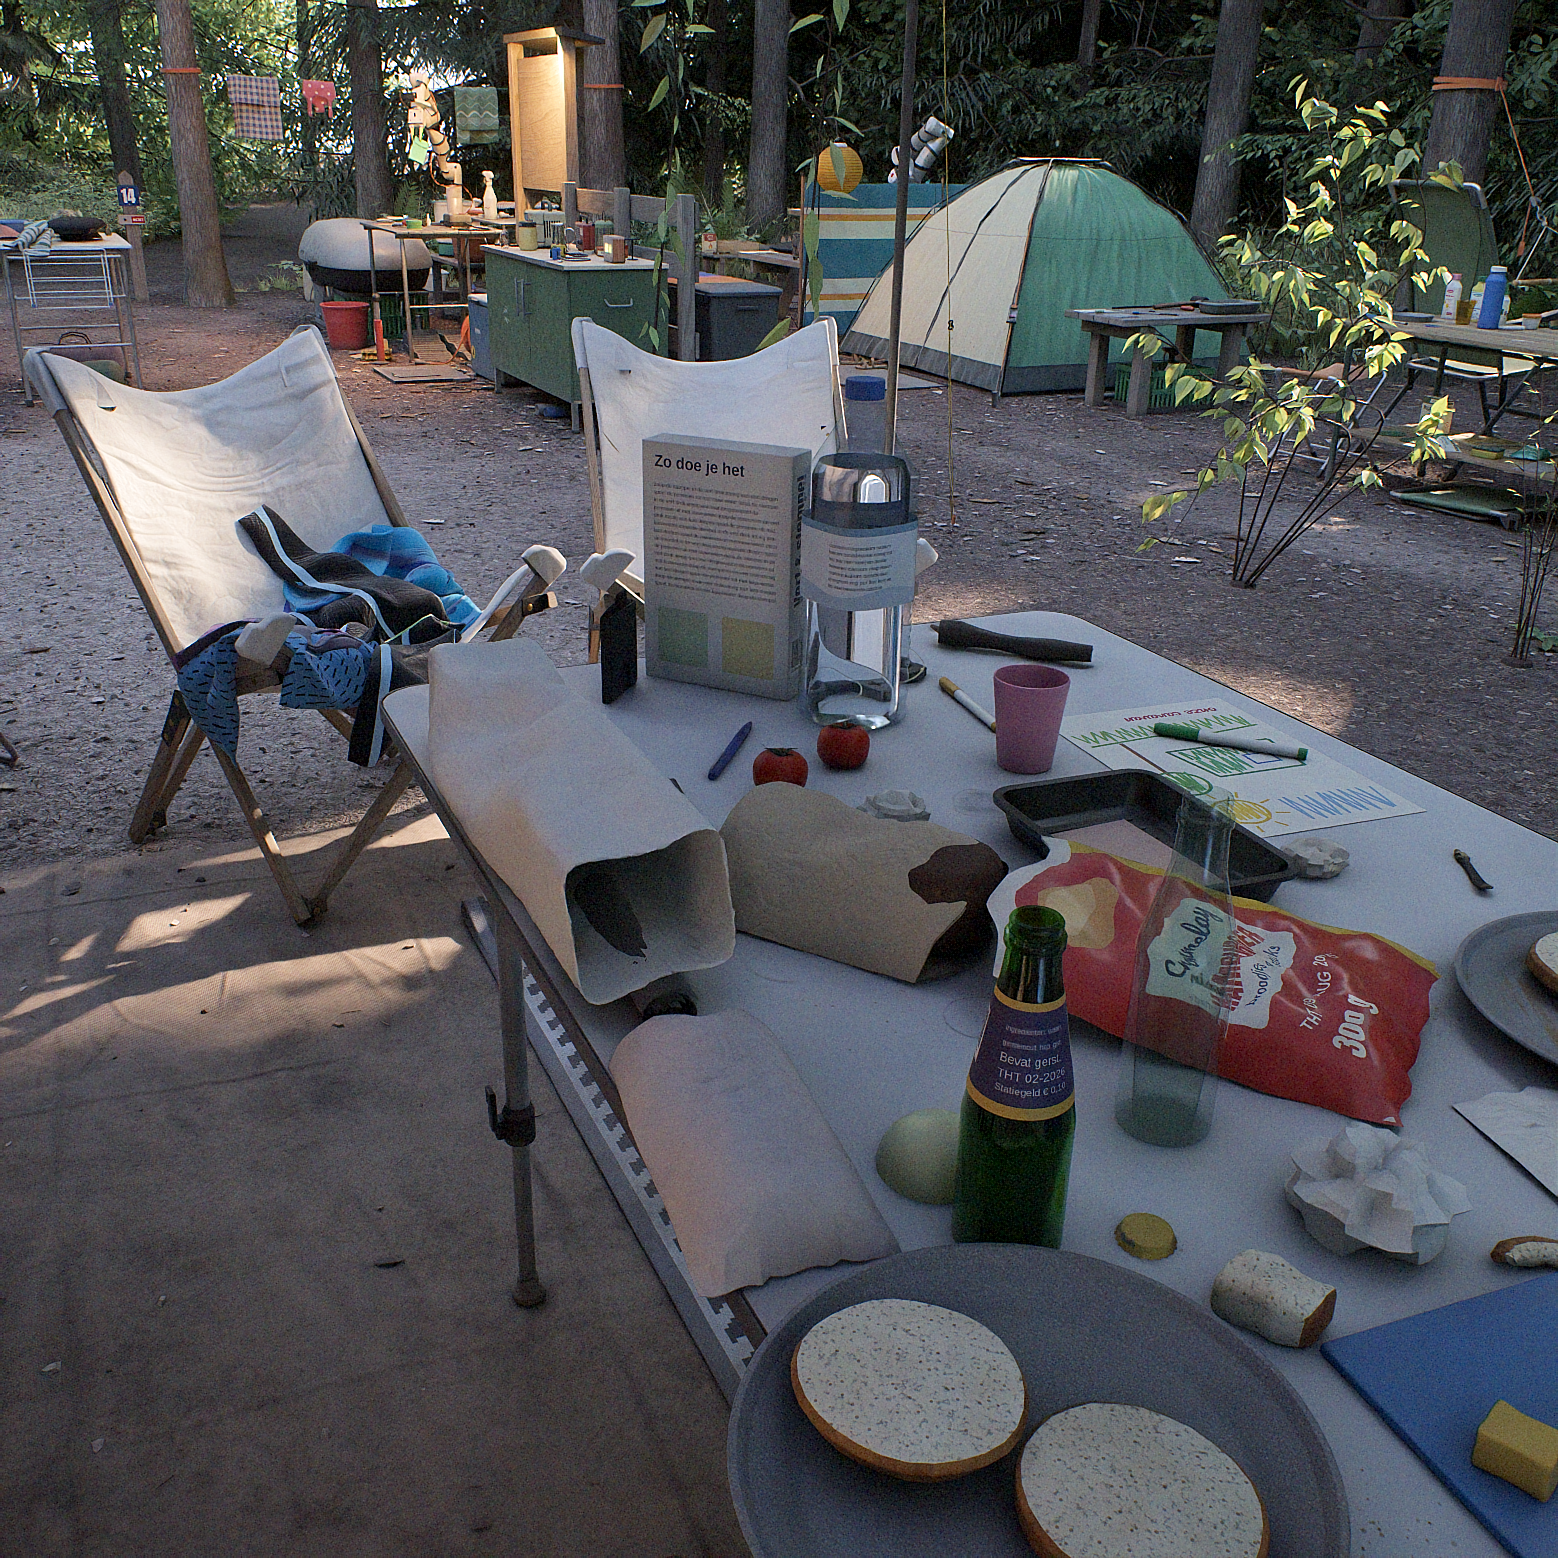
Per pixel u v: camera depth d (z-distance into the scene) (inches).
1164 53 573.56
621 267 251.24
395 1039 85.27
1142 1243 30.00
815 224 161.30
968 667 63.65
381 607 105.03
